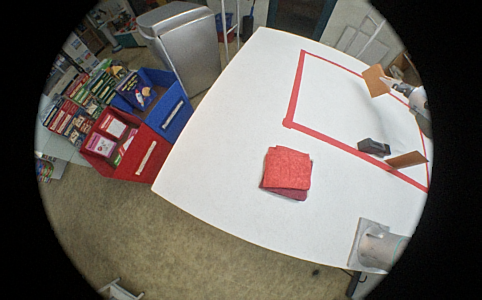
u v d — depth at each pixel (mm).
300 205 362
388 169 360
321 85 533
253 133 453
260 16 1678
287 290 831
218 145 442
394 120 458
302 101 498
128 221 1098
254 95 513
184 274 921
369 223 303
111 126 833
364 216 326
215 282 895
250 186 391
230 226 351
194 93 1554
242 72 568
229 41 2062
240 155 427
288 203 366
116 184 1244
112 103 808
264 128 458
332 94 513
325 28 1417
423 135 418
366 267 245
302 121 464
